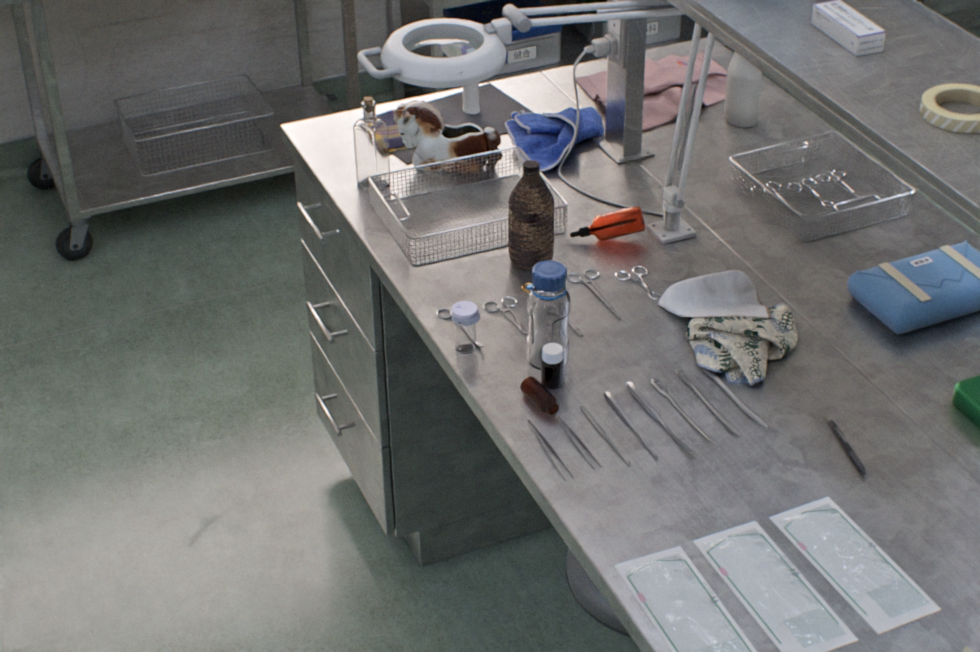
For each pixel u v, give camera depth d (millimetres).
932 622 2082
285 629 3265
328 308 3328
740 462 2354
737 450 2377
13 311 4233
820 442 2390
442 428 3232
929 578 2149
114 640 3245
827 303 2694
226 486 3636
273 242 4502
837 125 2159
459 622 3274
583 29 5097
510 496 3409
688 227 2879
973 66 2271
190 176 4493
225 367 4014
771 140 3171
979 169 2027
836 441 2392
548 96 3342
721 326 2571
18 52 4653
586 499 2291
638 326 2646
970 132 2106
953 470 2333
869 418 2436
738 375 2524
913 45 2331
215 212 4643
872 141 2094
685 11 2474
